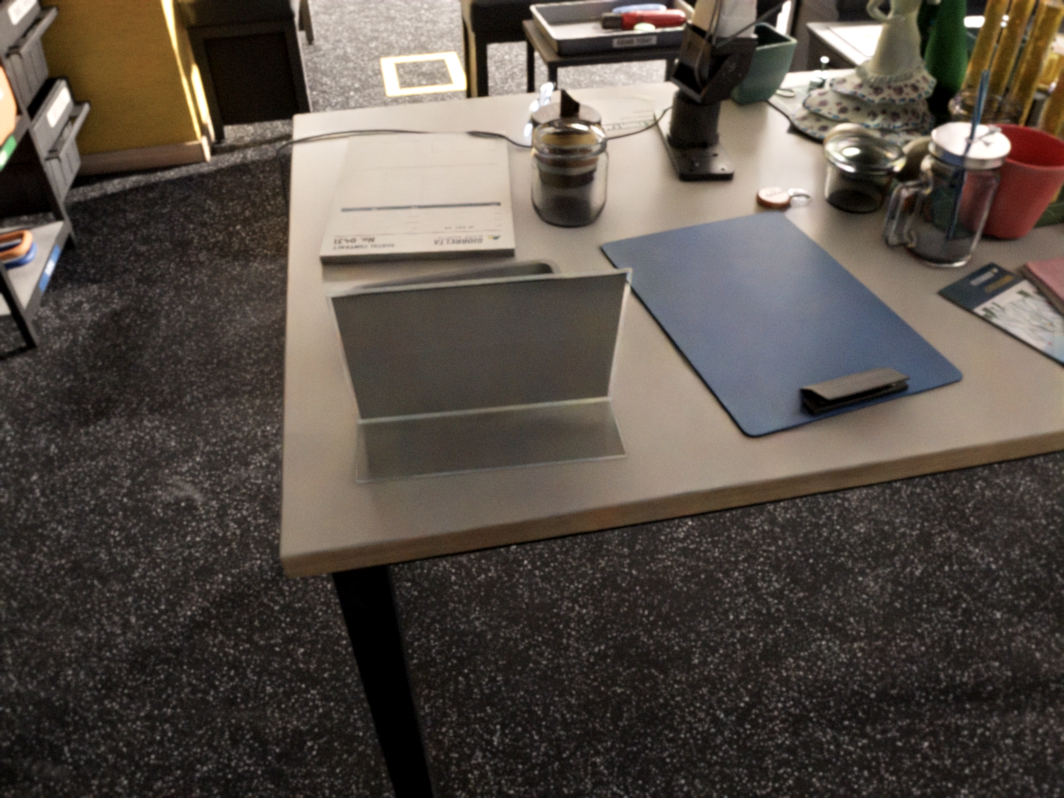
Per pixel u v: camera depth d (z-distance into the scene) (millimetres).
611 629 1403
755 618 1415
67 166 2425
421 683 1332
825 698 1303
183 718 1286
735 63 995
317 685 1329
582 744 1254
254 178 2626
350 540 615
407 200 970
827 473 665
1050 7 926
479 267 829
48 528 1571
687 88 1034
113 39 2426
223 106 2750
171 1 2500
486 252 893
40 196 2282
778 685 1322
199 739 1260
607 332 649
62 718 1283
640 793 1197
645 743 1254
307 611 1434
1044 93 1244
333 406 724
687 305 825
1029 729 1254
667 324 802
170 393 1861
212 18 2539
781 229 932
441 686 1328
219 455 1715
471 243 897
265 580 1482
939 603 1430
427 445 688
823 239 922
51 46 2401
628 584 1471
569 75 3240
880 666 1343
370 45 3525
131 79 2513
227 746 1252
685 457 675
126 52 2458
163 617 1424
